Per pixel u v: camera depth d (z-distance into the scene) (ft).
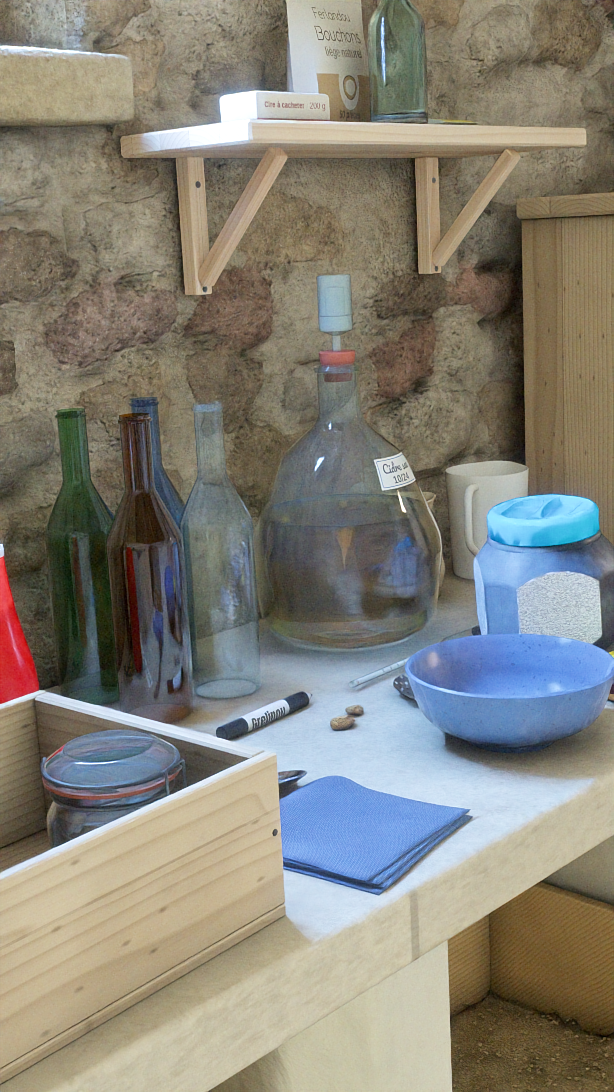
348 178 5.810
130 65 4.798
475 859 3.458
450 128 5.182
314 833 3.564
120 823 2.766
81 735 3.475
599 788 3.852
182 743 3.231
